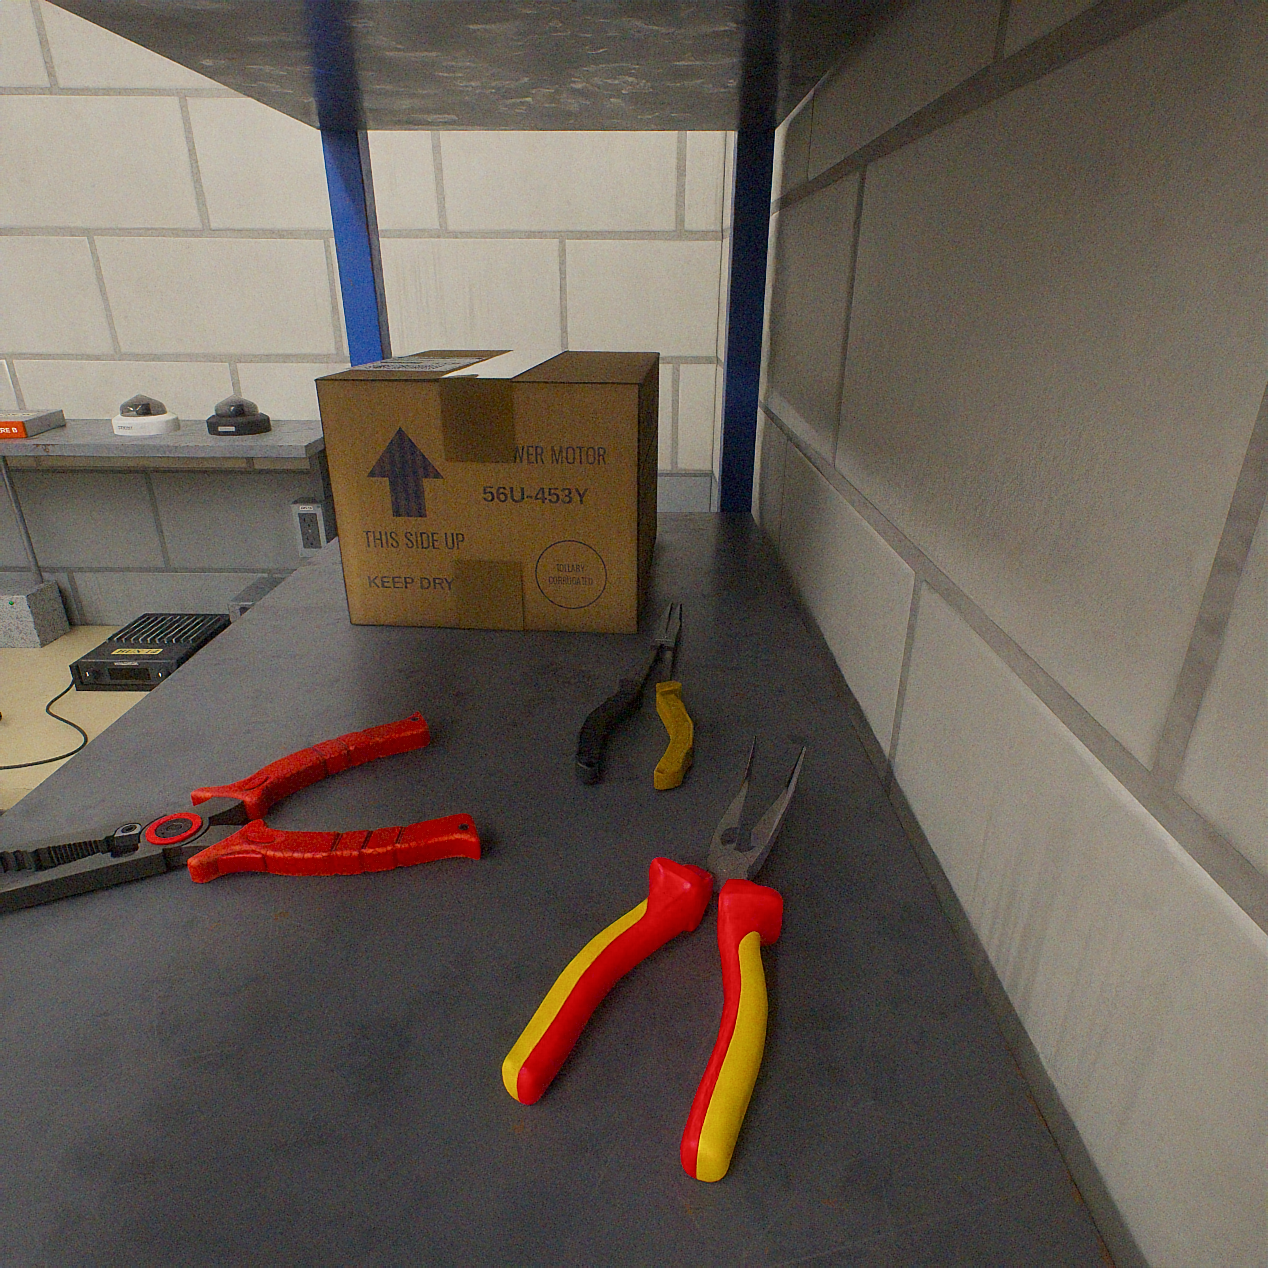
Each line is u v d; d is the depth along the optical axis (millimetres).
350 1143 249
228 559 1658
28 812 404
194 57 535
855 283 539
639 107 680
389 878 359
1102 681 250
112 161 1380
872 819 400
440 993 301
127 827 374
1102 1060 249
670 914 312
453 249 1428
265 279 1450
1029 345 298
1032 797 293
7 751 1257
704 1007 296
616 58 531
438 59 535
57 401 1538
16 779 1187
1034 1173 242
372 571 604
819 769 440
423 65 550
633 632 607
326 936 328
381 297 866
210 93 1342
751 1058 257
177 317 1477
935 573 396
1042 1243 224
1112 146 247
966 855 351
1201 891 206
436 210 1405
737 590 696
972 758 346
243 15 449
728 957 292
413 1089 266
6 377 1521
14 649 1604
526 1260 220
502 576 597
